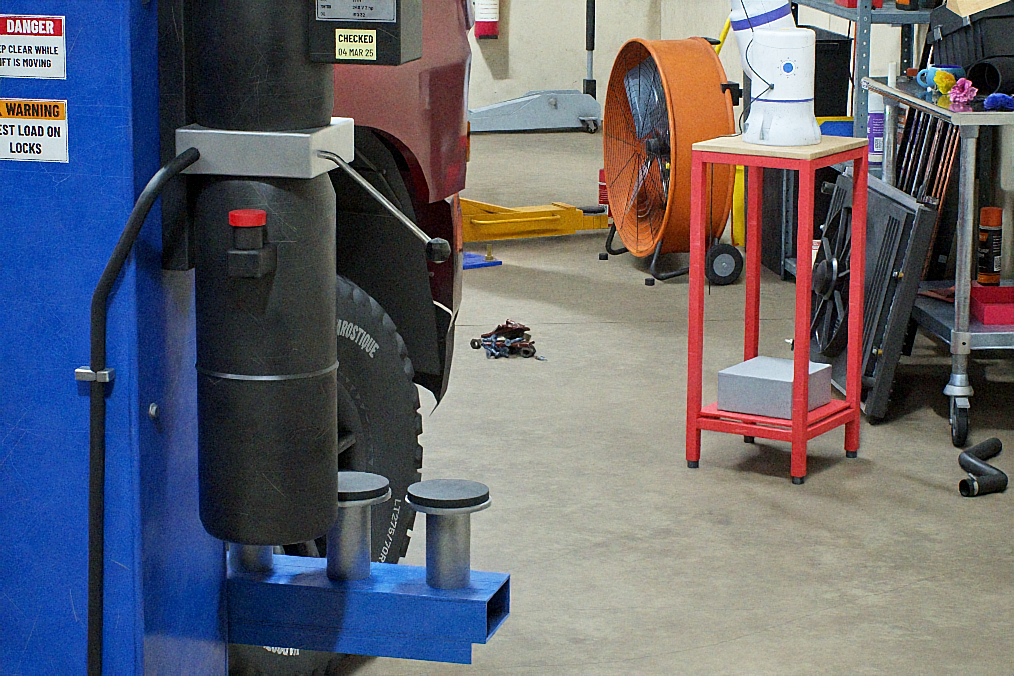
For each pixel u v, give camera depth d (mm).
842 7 8607
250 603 3548
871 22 8365
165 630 3335
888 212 7379
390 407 5188
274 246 3185
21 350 3223
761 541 6136
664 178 9487
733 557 6005
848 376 6879
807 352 6589
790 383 6671
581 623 5518
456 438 7103
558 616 5564
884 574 5881
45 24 3133
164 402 3288
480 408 7453
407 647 3503
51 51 3138
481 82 14025
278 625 3544
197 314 3265
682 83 9238
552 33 14024
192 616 3426
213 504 3280
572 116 13577
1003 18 7311
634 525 6264
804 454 6640
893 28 9665
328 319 3260
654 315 8811
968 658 5309
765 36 6597
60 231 3180
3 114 3169
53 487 3247
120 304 3178
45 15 3131
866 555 6028
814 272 7826
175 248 3244
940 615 5588
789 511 6396
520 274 9553
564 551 6044
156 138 3214
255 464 3243
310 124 3192
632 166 9936
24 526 3267
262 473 3245
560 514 6356
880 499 6512
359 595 3506
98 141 3145
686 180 9209
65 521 3252
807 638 5429
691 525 6267
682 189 9219
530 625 5502
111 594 3255
